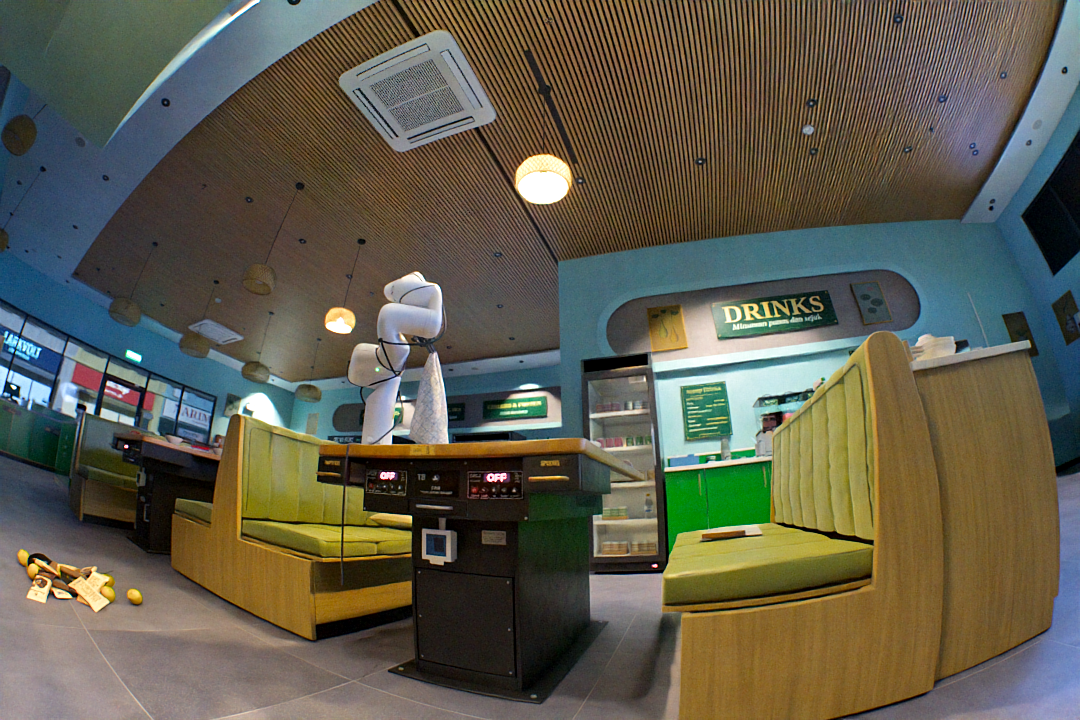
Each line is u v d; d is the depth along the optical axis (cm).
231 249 415.2
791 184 353.3
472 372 843.9
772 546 94.4
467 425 813.4
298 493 167.4
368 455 102.5
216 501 135.8
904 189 328.9
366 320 623.6
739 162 331.6
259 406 876.3
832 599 59.1
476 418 813.8
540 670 96.9
